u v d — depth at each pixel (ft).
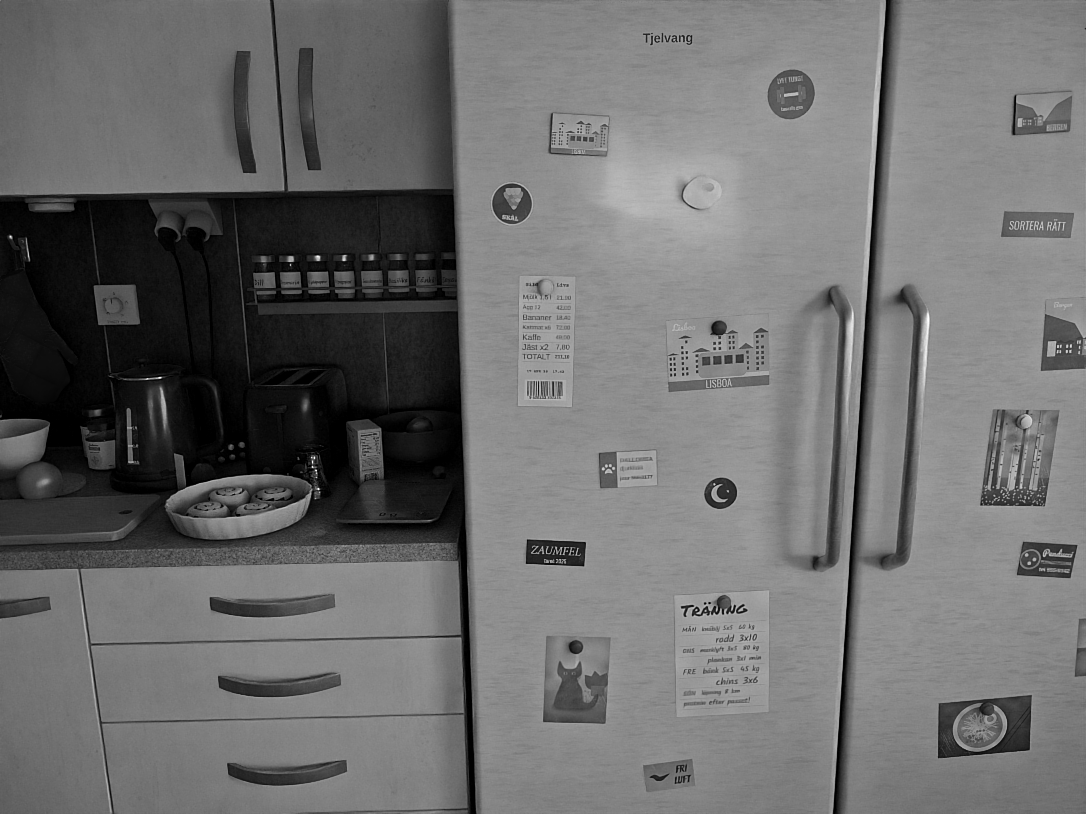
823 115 3.858
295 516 4.611
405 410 6.271
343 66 4.727
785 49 3.795
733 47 3.789
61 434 6.260
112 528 4.474
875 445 4.193
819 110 3.853
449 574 4.462
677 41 3.778
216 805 4.725
